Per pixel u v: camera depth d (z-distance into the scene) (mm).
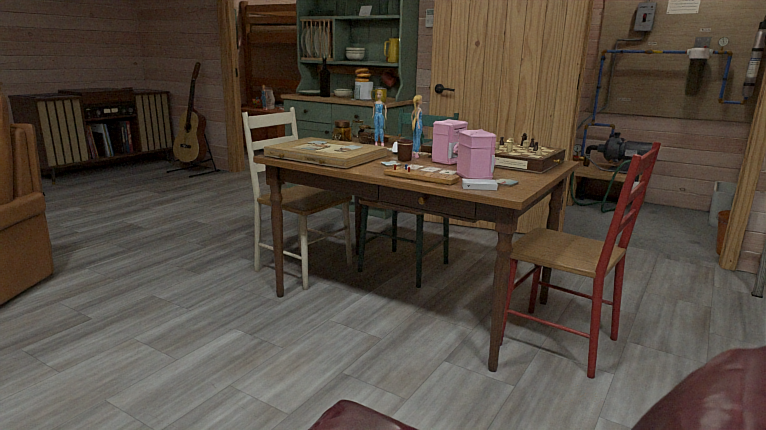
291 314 2537
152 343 2274
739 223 3083
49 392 1952
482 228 3813
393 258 3236
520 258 2145
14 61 4698
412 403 1920
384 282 2902
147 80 5735
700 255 3388
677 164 4354
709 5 3969
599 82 4412
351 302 2667
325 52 4234
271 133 6212
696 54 3963
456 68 3527
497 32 3378
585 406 1926
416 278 2833
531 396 1974
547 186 2068
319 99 3975
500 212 1906
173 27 5299
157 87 5673
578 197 4674
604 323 2515
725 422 507
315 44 4102
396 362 2167
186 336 2332
